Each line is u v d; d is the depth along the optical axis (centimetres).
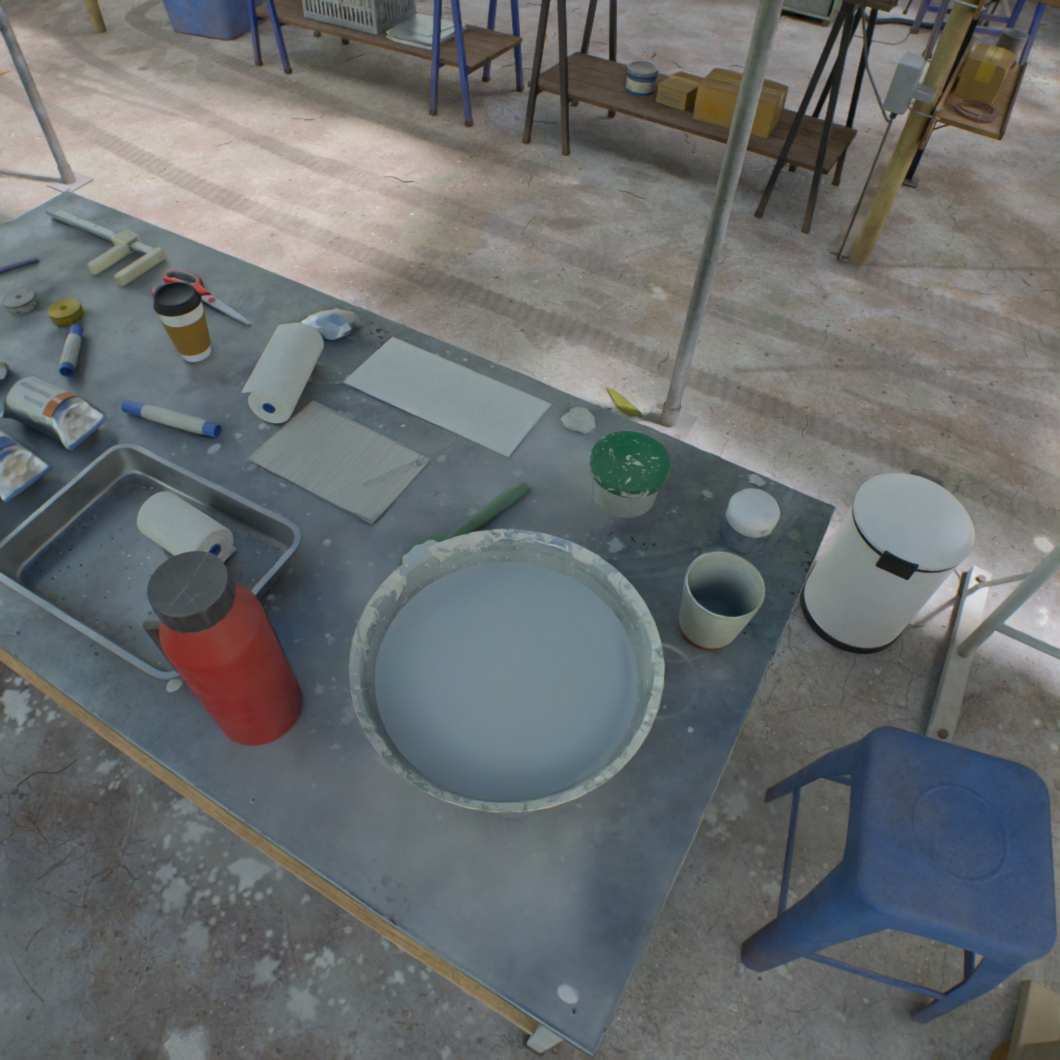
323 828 72.4
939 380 234.8
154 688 80.3
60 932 133.6
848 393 229.2
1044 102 374.1
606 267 263.7
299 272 256.0
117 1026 125.2
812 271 267.8
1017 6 399.6
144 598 86.7
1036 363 242.5
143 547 91.0
